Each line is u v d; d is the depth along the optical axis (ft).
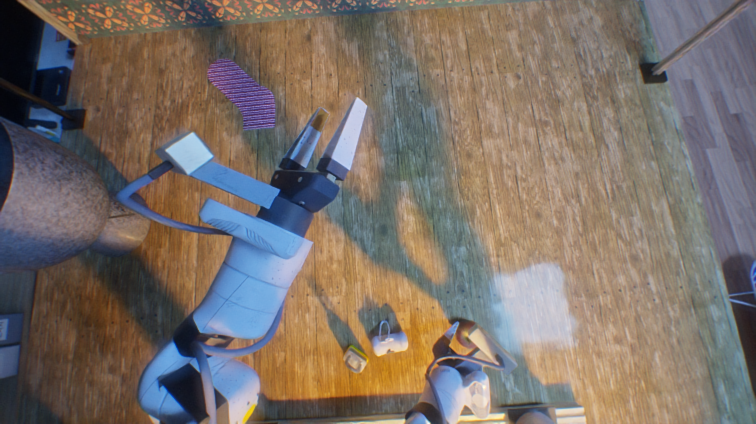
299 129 2.834
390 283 2.528
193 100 2.930
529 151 2.726
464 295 2.491
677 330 2.386
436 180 2.696
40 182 1.669
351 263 2.570
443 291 2.502
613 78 2.850
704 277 2.462
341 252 2.591
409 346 2.424
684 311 2.413
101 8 2.796
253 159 2.786
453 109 2.830
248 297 0.929
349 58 2.973
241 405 0.906
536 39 2.958
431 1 2.983
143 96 2.956
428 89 2.879
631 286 2.465
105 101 2.959
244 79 2.943
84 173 1.990
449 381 1.785
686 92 5.512
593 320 2.422
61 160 1.844
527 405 2.305
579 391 2.320
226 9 2.917
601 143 2.722
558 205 2.619
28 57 4.002
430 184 2.690
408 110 2.841
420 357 2.405
